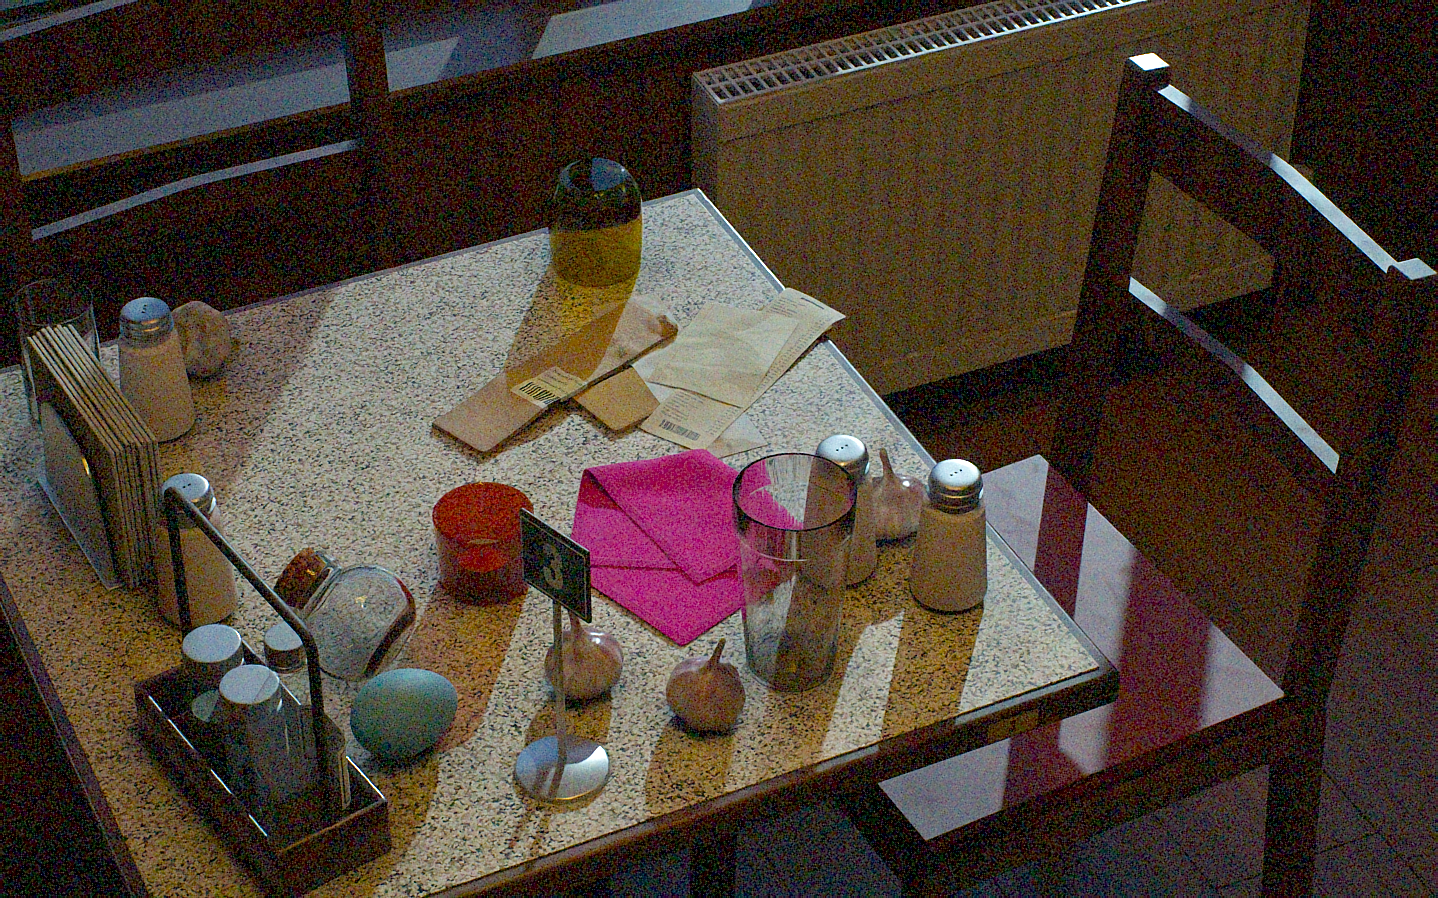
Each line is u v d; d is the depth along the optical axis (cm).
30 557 227.9
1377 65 368.1
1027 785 249.7
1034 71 329.9
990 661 219.6
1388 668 330.9
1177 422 364.9
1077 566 271.6
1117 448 360.8
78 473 224.2
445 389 244.6
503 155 319.8
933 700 216.3
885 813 250.3
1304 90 364.9
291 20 279.2
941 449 360.4
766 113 316.5
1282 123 350.4
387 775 209.9
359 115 286.5
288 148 308.1
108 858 205.5
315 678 192.0
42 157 297.0
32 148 298.2
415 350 248.8
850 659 219.7
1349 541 250.4
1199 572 343.1
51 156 297.1
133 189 302.8
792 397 244.2
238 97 306.0
